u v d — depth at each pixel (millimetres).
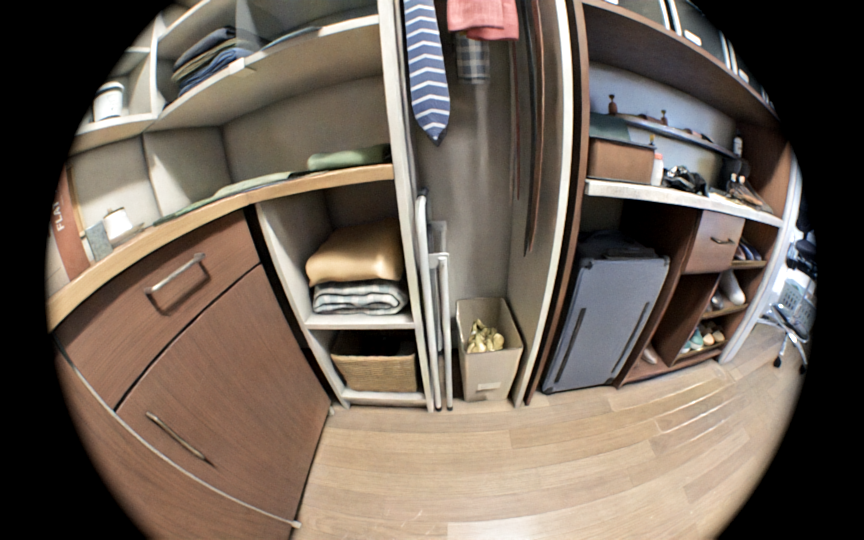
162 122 372
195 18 224
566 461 660
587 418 788
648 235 686
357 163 528
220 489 291
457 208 875
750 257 524
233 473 342
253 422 453
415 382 857
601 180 474
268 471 450
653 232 658
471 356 768
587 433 733
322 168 536
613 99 604
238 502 333
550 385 872
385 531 519
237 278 471
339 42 355
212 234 394
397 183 476
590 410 815
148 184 437
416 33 337
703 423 579
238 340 457
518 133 568
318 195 788
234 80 368
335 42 351
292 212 635
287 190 468
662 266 583
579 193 470
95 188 247
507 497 592
